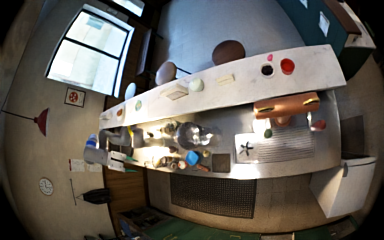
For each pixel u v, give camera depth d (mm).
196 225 1646
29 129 798
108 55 2345
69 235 760
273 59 619
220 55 1184
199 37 2420
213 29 2258
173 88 829
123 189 2084
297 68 534
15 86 508
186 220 1912
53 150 1150
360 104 658
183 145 926
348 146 764
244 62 721
